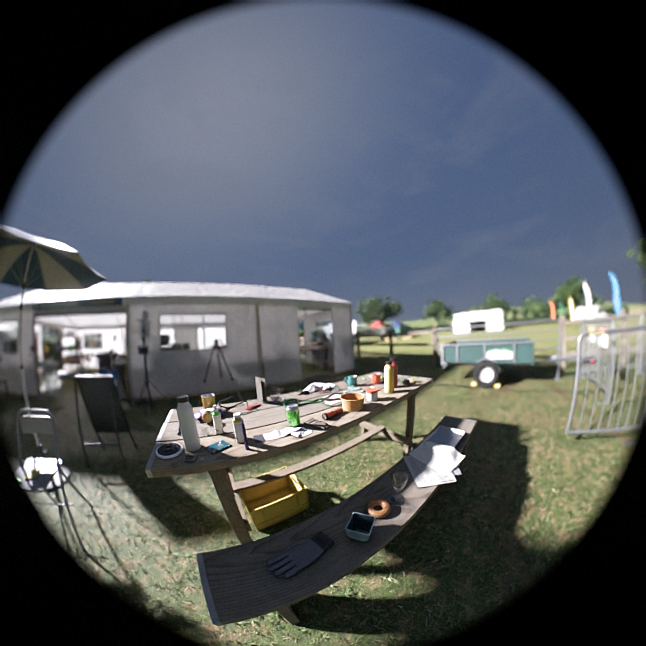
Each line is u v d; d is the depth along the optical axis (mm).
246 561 272
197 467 471
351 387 1490
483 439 1226
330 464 1412
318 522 480
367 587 293
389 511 477
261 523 693
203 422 831
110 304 2300
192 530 546
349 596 256
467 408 1980
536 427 962
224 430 772
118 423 1074
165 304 3043
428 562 346
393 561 418
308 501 909
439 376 3818
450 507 656
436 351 4919
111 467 744
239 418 686
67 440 645
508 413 1466
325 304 5298
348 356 5697
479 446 1153
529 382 2022
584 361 492
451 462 681
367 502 567
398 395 1175
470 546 329
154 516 525
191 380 3276
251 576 216
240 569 235
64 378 2346
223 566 229
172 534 456
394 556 448
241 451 608
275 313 4478
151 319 2883
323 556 319
